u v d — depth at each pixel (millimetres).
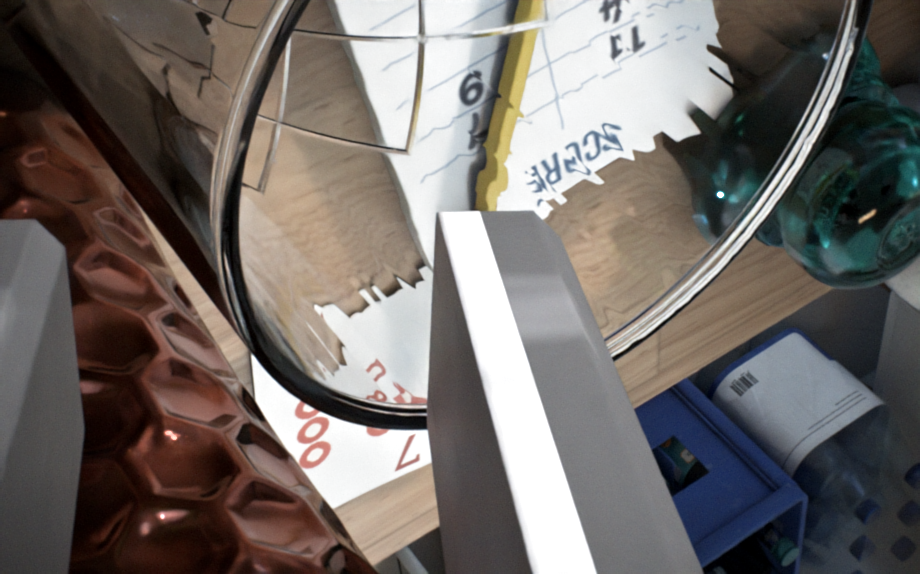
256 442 247
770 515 1874
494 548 83
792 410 2025
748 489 1912
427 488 493
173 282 282
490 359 88
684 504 1905
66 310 104
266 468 241
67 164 288
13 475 82
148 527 220
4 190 271
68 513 103
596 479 77
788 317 2177
